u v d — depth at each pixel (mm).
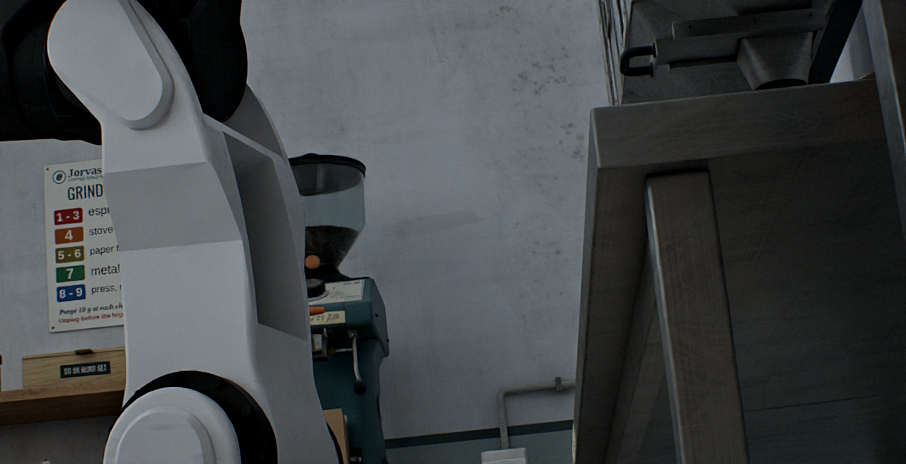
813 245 1275
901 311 1542
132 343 1314
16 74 1411
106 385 3621
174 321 1304
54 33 1362
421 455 3817
